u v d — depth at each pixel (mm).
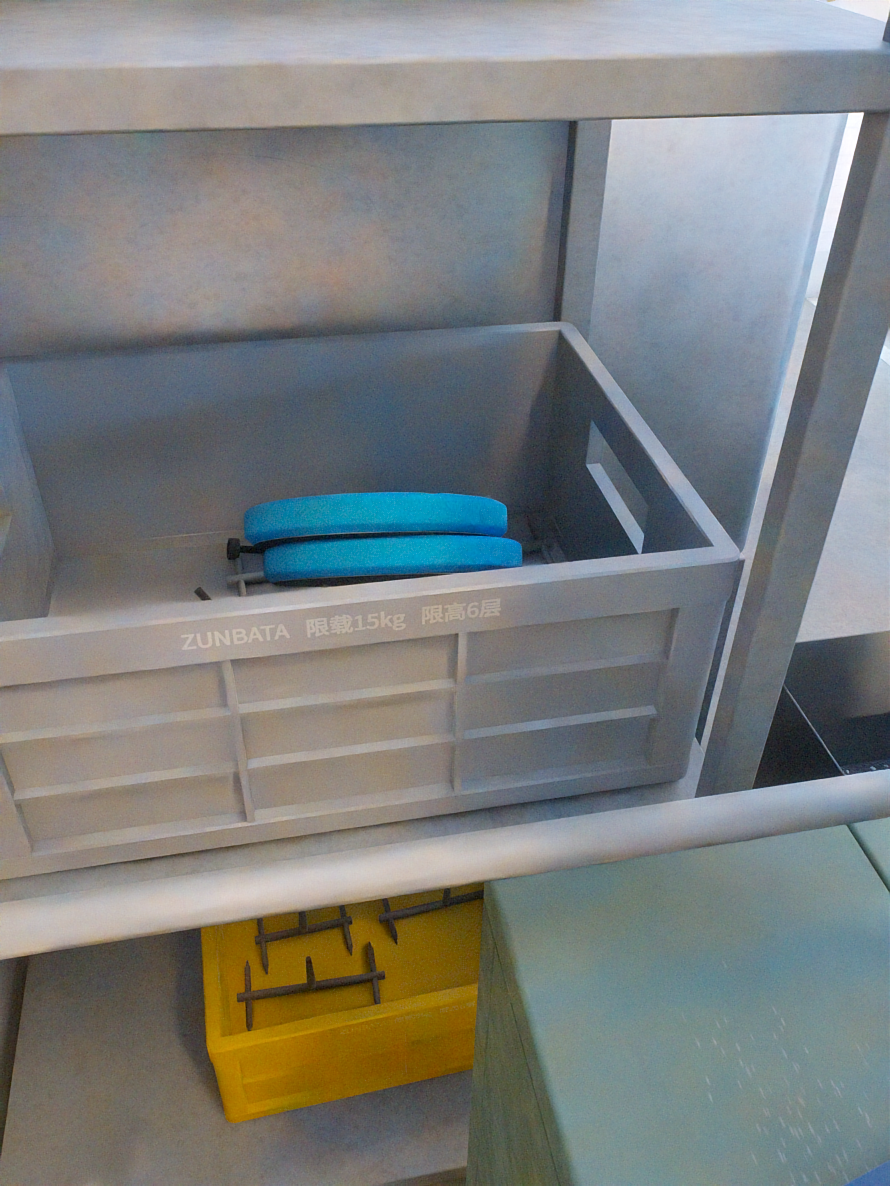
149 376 681
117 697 486
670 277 772
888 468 1901
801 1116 424
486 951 547
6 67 290
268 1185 779
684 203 739
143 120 304
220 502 751
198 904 409
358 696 511
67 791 509
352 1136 809
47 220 659
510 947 485
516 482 794
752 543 1695
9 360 661
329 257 710
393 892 425
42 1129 808
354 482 764
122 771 516
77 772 511
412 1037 806
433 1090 839
